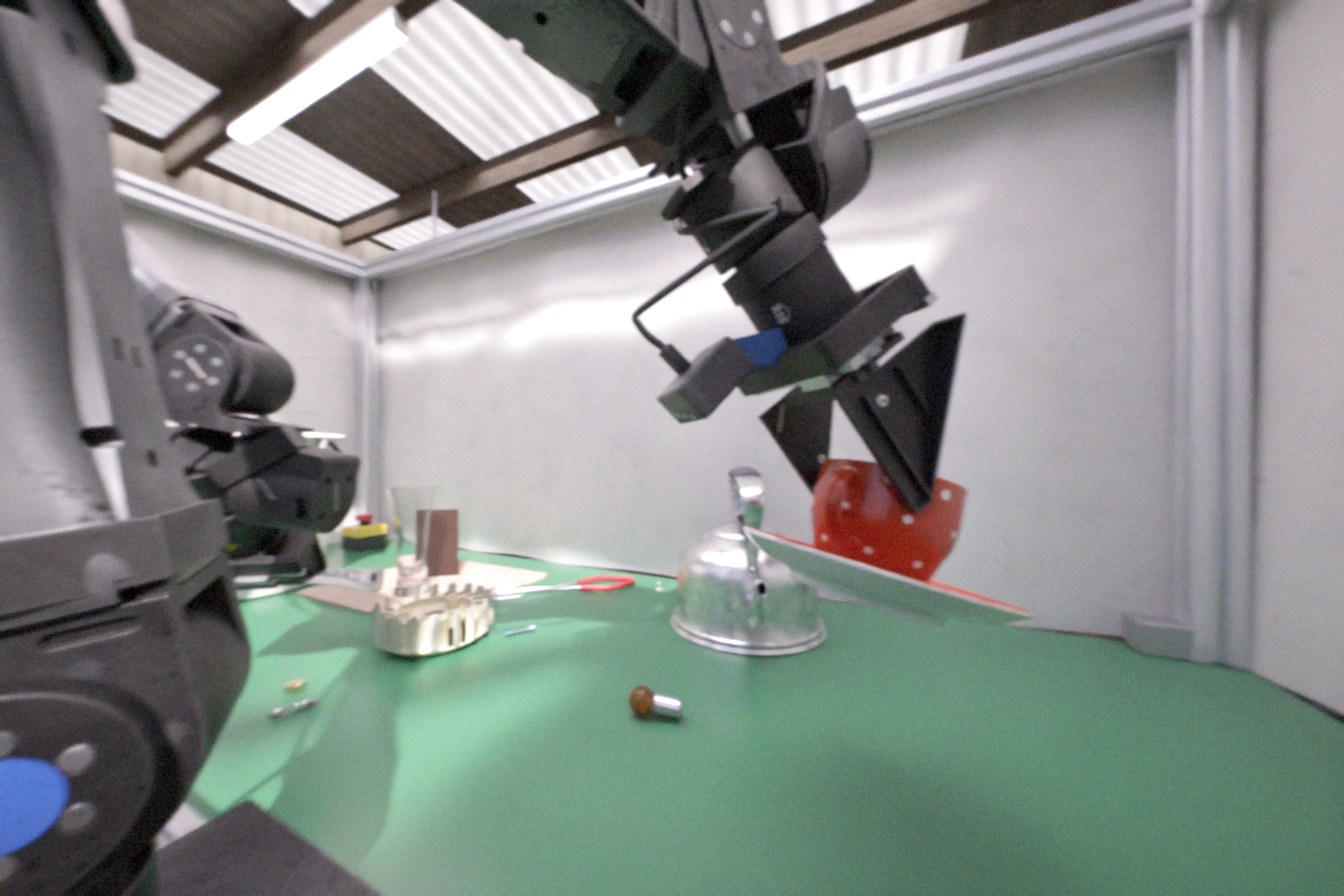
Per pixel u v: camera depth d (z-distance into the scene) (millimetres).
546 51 212
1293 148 420
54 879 100
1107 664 470
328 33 2157
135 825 113
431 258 1035
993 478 584
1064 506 558
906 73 2551
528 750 338
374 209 3870
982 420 590
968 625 576
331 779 308
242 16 2275
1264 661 442
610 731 360
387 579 782
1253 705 393
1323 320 395
